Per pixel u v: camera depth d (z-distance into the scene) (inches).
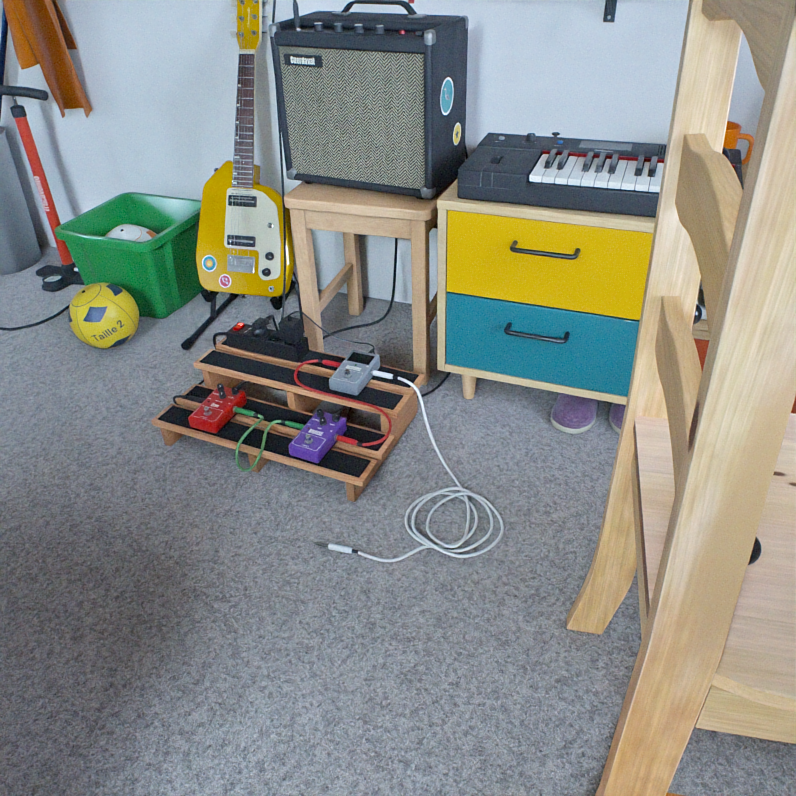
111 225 85.10
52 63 80.12
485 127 67.88
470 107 67.35
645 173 51.16
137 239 80.26
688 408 23.92
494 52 63.88
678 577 21.43
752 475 18.72
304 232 63.17
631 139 63.74
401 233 60.45
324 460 56.27
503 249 54.94
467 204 53.75
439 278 58.41
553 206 51.86
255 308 82.39
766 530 28.89
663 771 27.53
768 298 15.90
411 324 78.30
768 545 28.24
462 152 62.51
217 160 80.99
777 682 23.47
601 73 61.66
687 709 25.00
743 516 19.57
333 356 65.02
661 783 28.04
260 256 72.42
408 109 55.43
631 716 25.94
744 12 18.17
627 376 57.14
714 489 19.25
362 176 60.41
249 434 59.25
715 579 21.14
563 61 62.23
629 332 54.95
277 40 56.77
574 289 54.63
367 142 58.48
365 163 59.62
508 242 54.46
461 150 62.18
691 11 25.15
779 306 15.95
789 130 13.89
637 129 63.10
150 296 79.00
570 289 54.75
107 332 72.34
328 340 76.08
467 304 58.86
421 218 58.35
